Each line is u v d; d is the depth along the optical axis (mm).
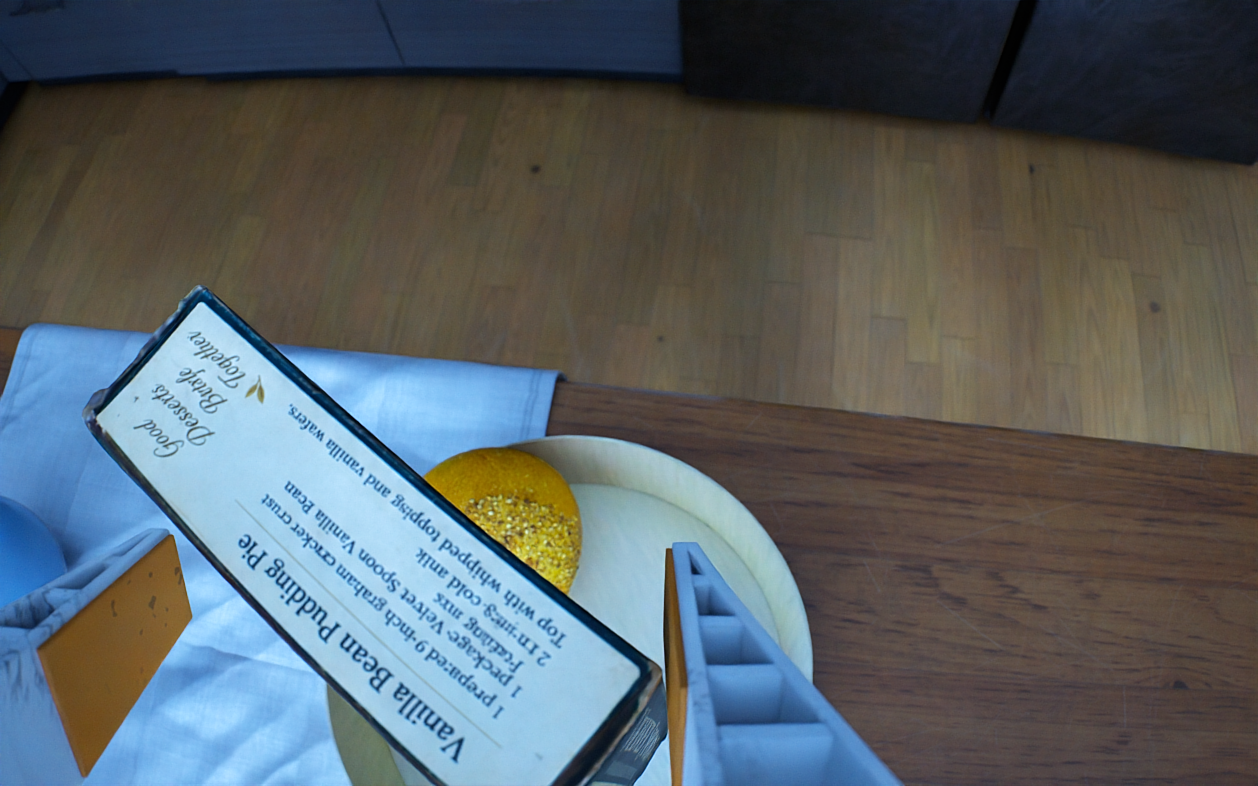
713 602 120
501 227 1699
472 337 1609
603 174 1725
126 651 118
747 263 1613
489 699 116
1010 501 351
